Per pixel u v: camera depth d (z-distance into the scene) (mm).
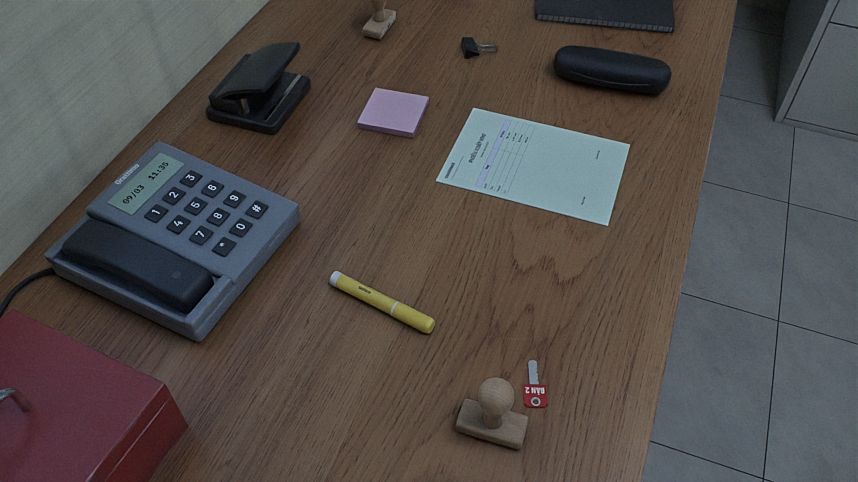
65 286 780
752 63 2294
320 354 723
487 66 1036
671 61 1043
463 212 849
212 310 725
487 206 855
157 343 732
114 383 610
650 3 1123
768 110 2140
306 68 1035
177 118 964
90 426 584
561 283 780
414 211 851
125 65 891
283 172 895
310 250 812
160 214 785
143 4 890
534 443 660
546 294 771
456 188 875
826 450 1439
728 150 2024
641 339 733
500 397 609
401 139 934
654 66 971
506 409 613
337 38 1083
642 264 797
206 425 673
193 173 826
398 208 854
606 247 813
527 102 982
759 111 2137
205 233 774
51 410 593
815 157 2005
